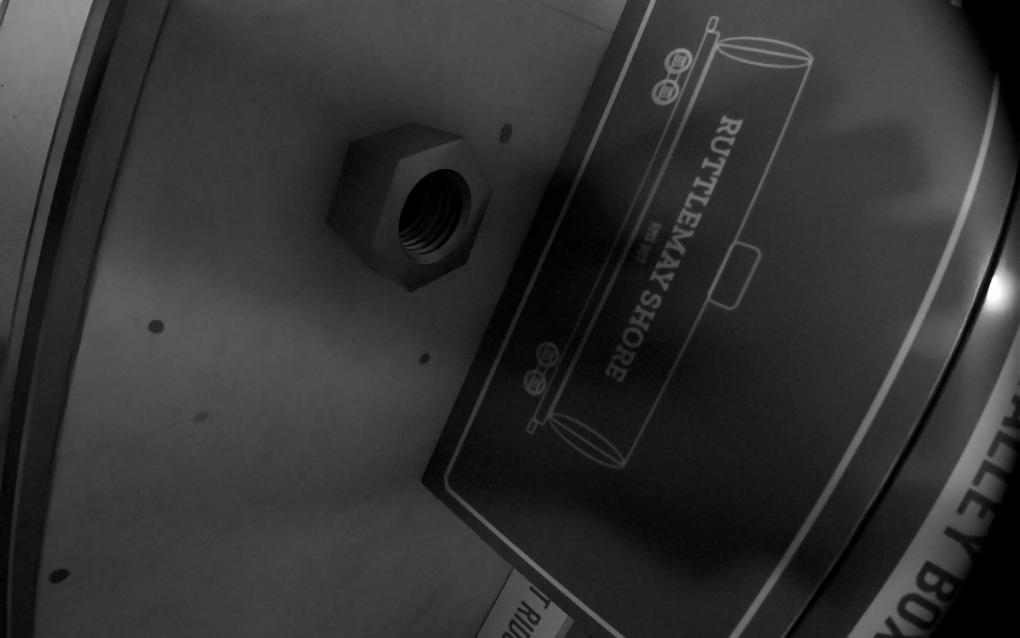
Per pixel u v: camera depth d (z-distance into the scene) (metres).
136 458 0.099
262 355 0.111
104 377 0.089
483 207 0.117
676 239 0.134
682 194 0.134
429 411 0.166
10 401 0.102
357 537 0.166
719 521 0.118
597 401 0.142
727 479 0.119
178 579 0.119
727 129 0.128
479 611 0.285
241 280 0.101
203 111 0.083
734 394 0.120
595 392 0.143
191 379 0.102
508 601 0.289
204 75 0.081
